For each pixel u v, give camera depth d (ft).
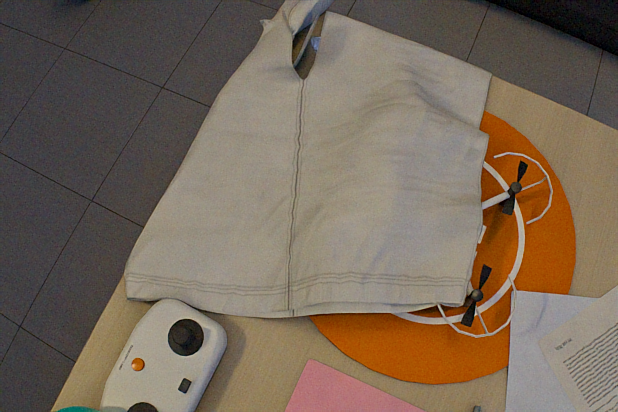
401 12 5.967
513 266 1.629
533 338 1.550
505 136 1.780
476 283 1.615
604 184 1.723
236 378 1.550
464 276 1.502
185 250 1.659
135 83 5.743
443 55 1.896
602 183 1.724
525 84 5.612
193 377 1.471
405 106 1.666
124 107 5.644
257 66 1.844
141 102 5.657
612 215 1.685
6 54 5.973
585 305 1.585
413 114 1.645
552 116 1.814
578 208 1.697
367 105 1.776
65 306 4.927
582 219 1.684
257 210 1.716
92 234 5.166
